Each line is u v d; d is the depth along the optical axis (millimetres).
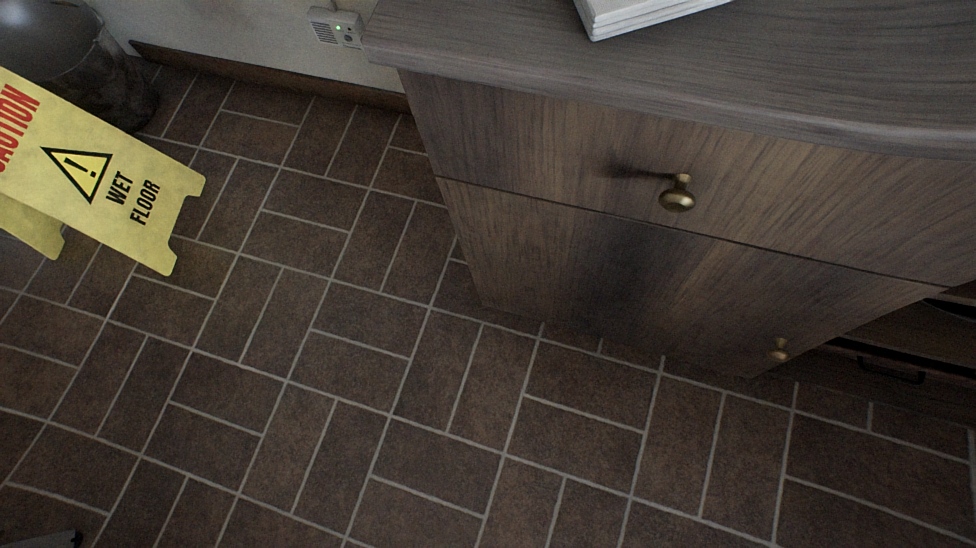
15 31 1506
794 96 393
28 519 1291
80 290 1481
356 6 1209
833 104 387
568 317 1087
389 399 1270
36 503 1301
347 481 1222
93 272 1495
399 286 1362
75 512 1281
